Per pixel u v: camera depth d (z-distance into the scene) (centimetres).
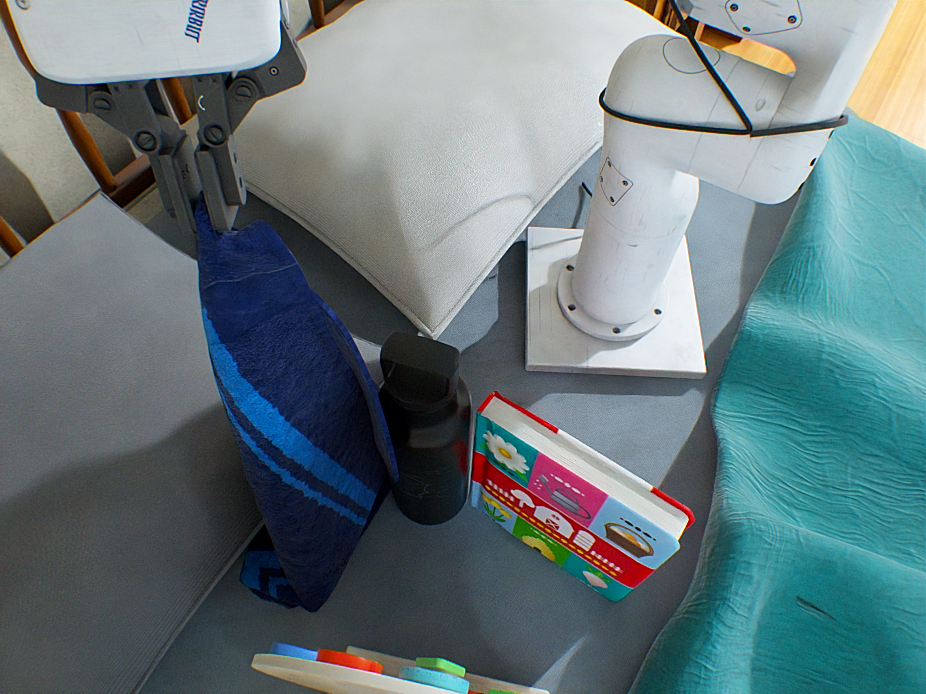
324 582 57.7
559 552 59.5
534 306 76.5
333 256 82.1
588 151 82.8
